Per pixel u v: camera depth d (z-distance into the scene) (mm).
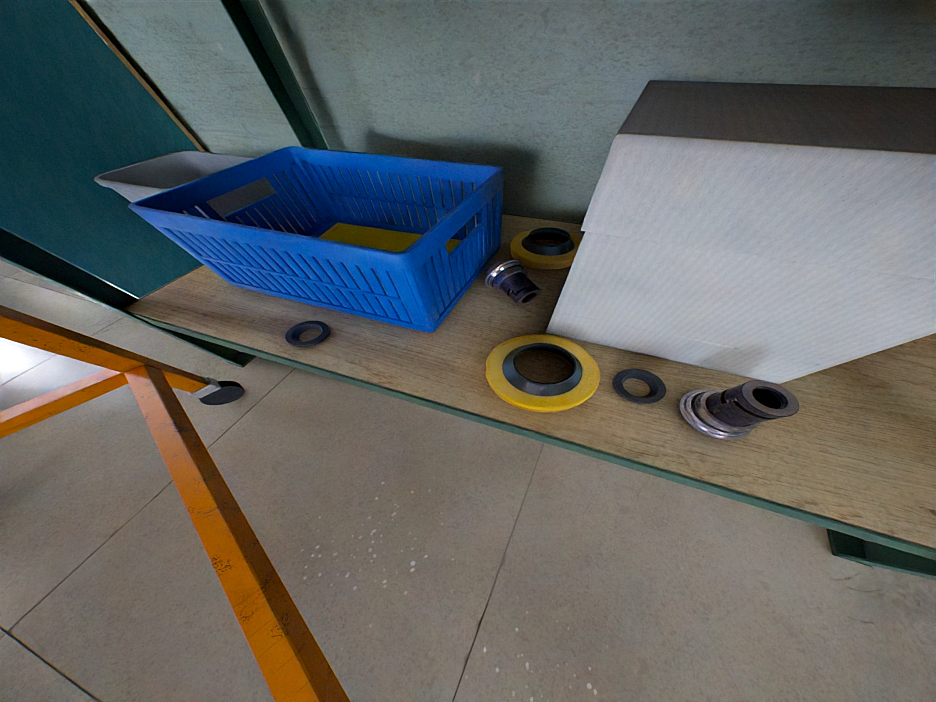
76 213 642
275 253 336
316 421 566
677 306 284
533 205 652
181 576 415
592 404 335
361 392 607
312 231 576
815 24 332
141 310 456
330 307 429
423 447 529
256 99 628
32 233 602
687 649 359
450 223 316
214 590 404
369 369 373
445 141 584
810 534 432
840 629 367
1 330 310
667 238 220
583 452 322
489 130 540
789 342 282
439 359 382
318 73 543
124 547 439
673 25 364
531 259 488
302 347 400
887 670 344
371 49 484
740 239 204
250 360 664
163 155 727
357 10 445
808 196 169
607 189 201
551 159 552
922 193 153
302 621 261
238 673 353
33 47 527
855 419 317
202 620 384
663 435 309
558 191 604
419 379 362
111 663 360
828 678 341
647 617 378
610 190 201
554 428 317
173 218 330
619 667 350
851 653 354
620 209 211
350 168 478
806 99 213
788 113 188
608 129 482
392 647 365
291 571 416
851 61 347
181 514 466
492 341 400
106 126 633
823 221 178
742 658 353
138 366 425
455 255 362
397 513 461
